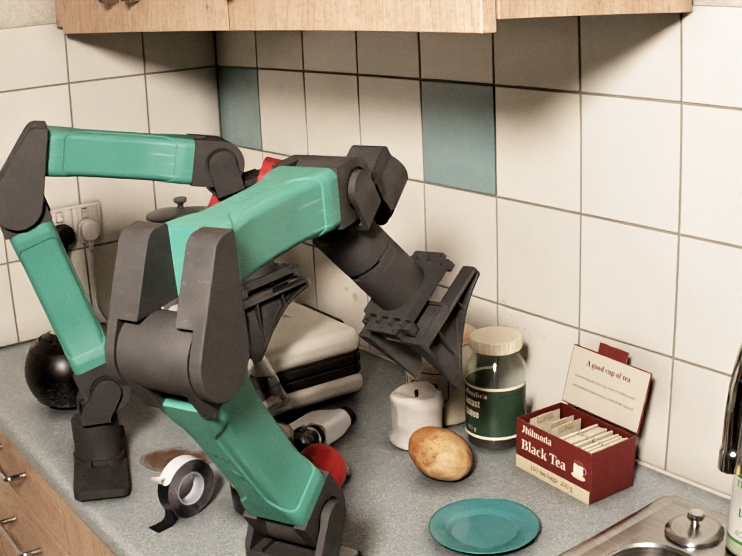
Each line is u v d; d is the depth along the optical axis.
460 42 1.358
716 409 1.119
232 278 0.722
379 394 1.494
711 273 1.095
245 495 0.859
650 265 1.165
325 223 0.872
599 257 1.229
